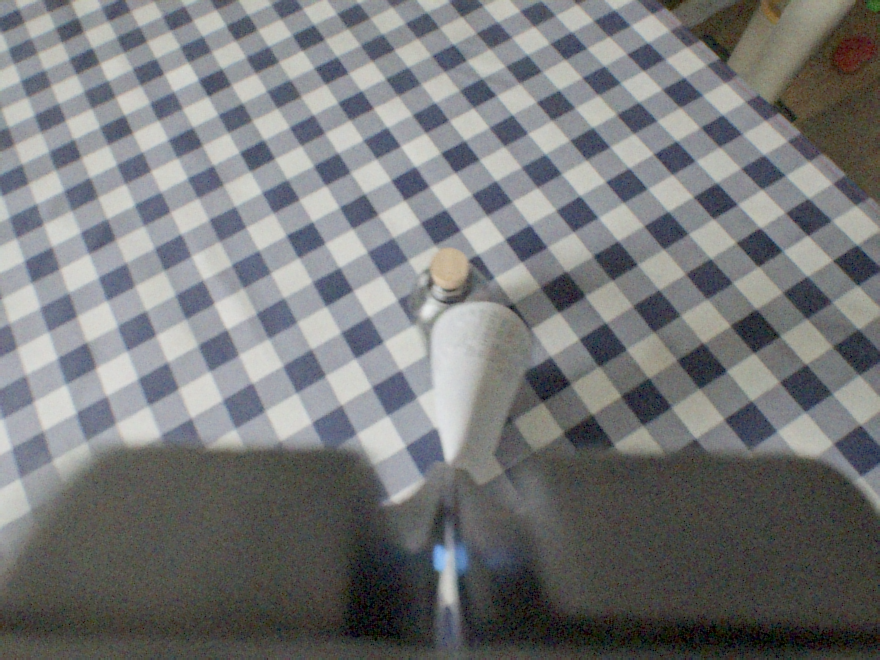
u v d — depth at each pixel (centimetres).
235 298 31.6
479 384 14.8
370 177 34.0
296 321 30.8
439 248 32.0
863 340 28.6
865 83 102.2
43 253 33.4
